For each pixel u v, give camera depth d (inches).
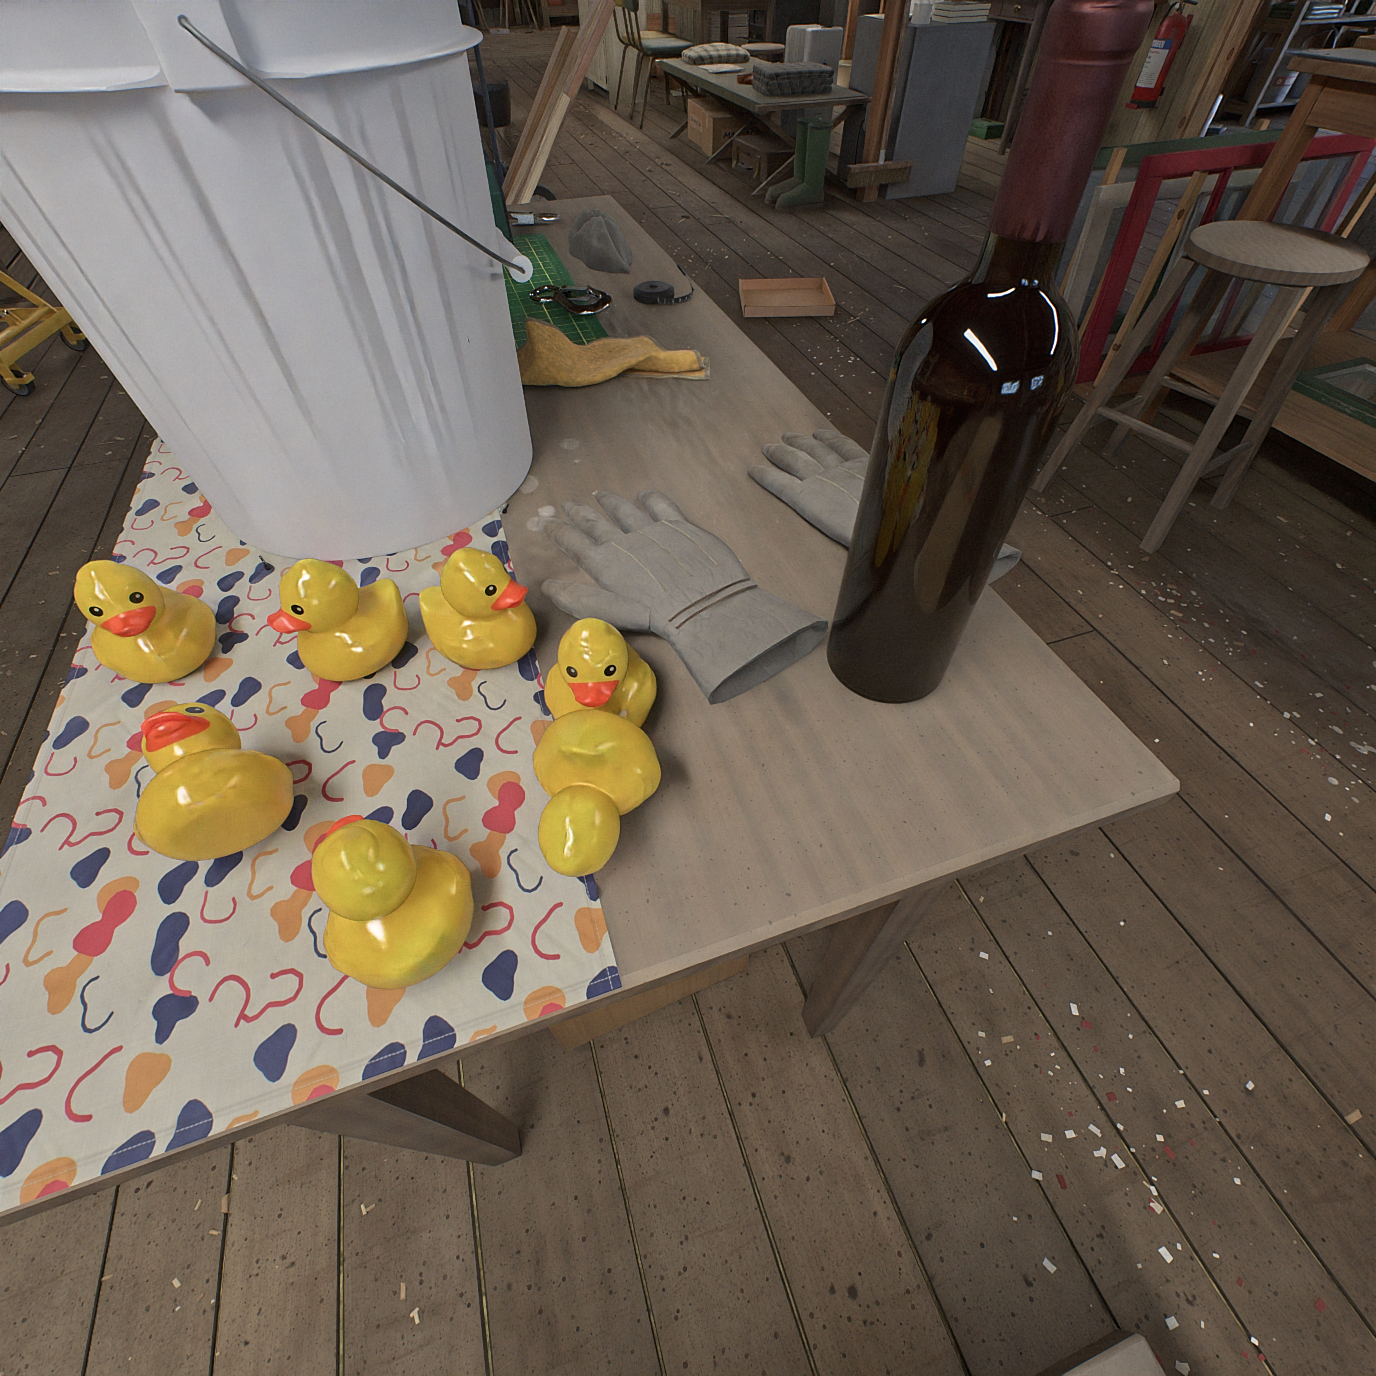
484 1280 31.40
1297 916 42.38
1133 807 14.19
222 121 11.83
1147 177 72.21
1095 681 55.43
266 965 11.91
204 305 13.82
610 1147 34.69
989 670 16.49
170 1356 29.80
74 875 13.07
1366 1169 33.88
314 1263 31.78
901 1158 34.26
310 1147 34.77
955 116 142.16
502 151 184.40
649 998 36.49
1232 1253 31.78
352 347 15.29
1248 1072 36.72
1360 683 55.09
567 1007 11.59
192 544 20.02
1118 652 57.58
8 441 82.63
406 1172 34.08
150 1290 31.24
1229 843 45.70
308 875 13.03
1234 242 54.32
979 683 16.22
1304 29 195.09
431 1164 34.29
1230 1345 29.78
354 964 10.73
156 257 13.09
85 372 95.16
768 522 20.61
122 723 15.55
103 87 10.83
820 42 161.54
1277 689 54.75
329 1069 10.82
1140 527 69.32
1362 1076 36.53
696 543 17.85
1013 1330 30.10
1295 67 56.94
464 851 13.34
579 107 226.40
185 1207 33.23
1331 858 44.92
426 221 14.95
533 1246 32.14
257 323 14.25
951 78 136.73
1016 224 9.01
